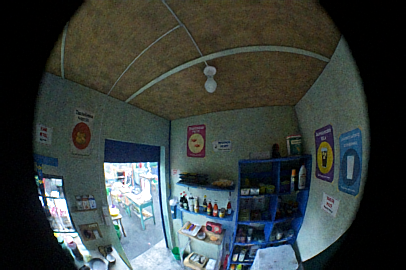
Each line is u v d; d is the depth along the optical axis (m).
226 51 0.445
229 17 0.249
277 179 0.765
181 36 0.359
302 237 0.366
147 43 0.355
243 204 1.027
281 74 0.518
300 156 0.655
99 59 0.292
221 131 1.307
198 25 0.304
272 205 0.794
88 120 0.503
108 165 4.799
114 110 0.786
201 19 0.272
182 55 0.485
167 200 1.470
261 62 0.478
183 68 0.585
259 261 0.455
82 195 0.351
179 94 0.917
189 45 0.419
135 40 0.310
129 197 2.056
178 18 0.258
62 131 0.222
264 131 1.078
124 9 0.118
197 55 0.492
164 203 1.453
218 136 1.317
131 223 1.841
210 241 0.883
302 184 0.610
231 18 0.253
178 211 1.441
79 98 0.375
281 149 0.963
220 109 1.268
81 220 0.234
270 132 1.044
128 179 5.970
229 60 0.517
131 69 0.503
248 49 0.403
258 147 1.093
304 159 0.713
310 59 0.254
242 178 1.130
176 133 1.603
